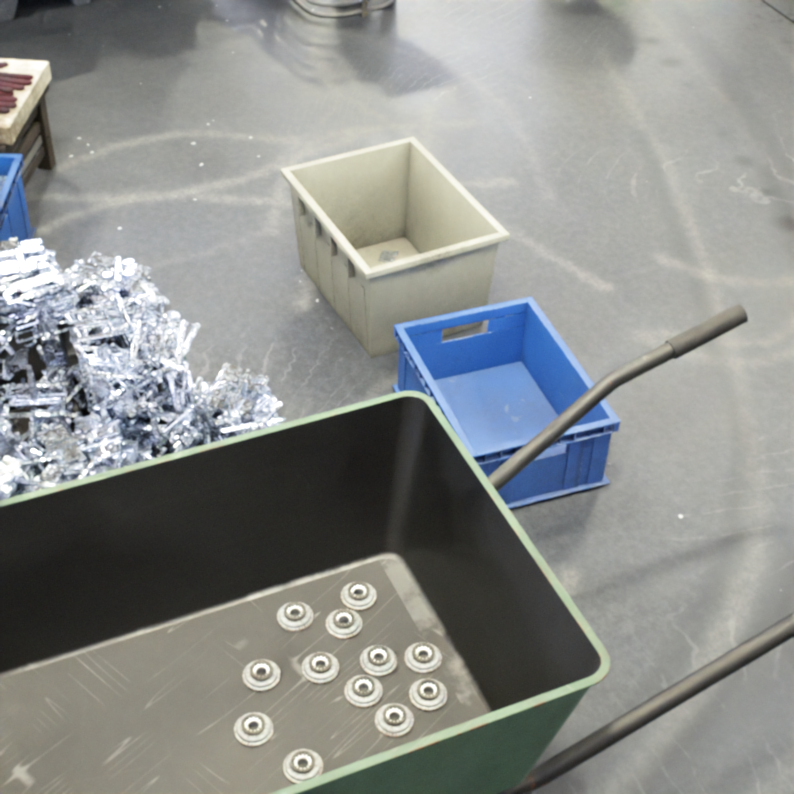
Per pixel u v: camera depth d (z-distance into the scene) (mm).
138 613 1923
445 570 1930
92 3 4104
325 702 1854
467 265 2816
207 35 3965
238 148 3495
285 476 1916
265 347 2889
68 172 3389
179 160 3444
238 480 1886
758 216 3317
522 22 4080
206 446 1845
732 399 2800
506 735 1598
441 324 2709
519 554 1738
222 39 3949
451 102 3703
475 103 3703
